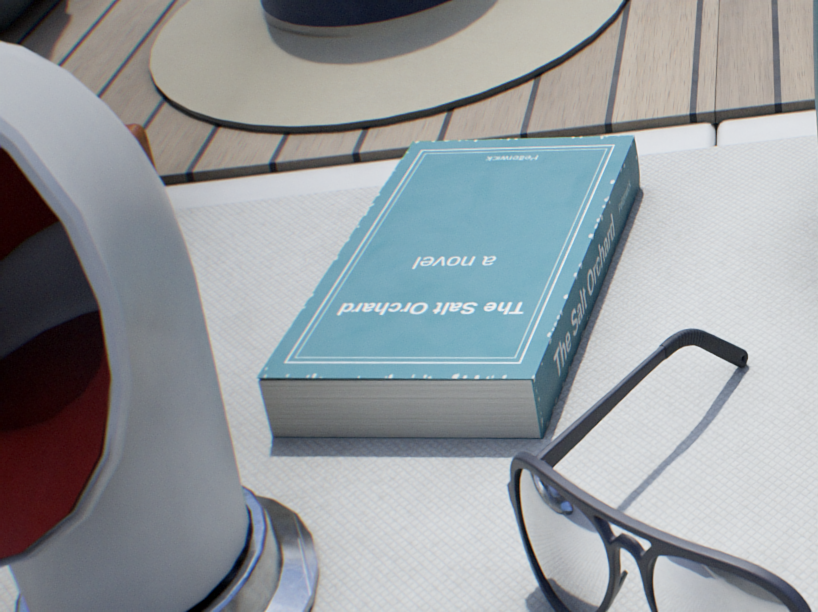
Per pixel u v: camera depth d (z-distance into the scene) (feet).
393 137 2.804
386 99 2.884
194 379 1.632
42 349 1.703
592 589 1.634
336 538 1.889
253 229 2.573
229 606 1.700
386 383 2.007
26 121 1.300
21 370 1.672
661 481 1.909
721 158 2.594
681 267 2.320
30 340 1.721
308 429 2.062
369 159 2.776
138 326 1.491
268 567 1.769
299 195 2.656
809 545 1.783
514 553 1.829
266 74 3.005
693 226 2.417
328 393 2.029
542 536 1.675
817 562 1.758
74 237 1.263
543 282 2.157
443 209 2.365
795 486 1.872
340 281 2.219
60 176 1.293
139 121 2.991
